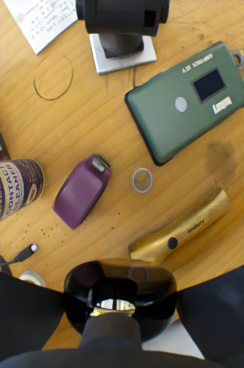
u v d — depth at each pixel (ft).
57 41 0.847
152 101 0.760
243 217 0.893
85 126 0.887
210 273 0.753
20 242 0.953
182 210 0.911
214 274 0.730
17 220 0.941
